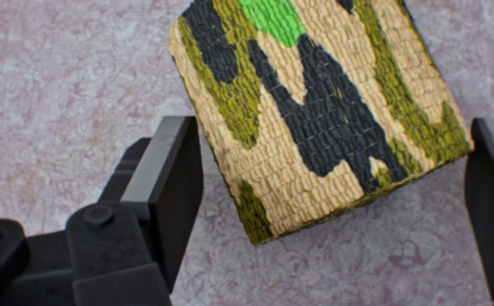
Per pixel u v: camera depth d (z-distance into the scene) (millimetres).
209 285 166
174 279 125
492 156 117
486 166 122
